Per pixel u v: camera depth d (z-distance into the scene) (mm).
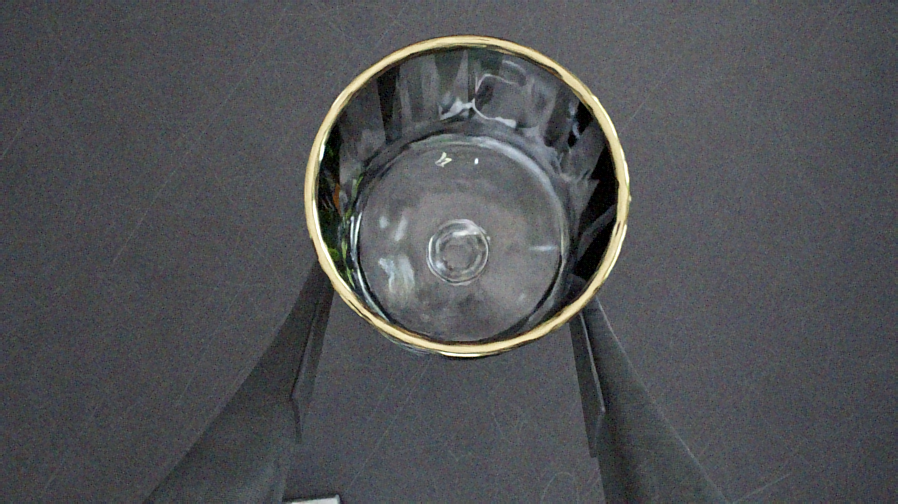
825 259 521
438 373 558
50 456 598
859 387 527
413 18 534
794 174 518
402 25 535
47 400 593
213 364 576
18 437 599
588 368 141
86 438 593
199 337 575
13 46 567
